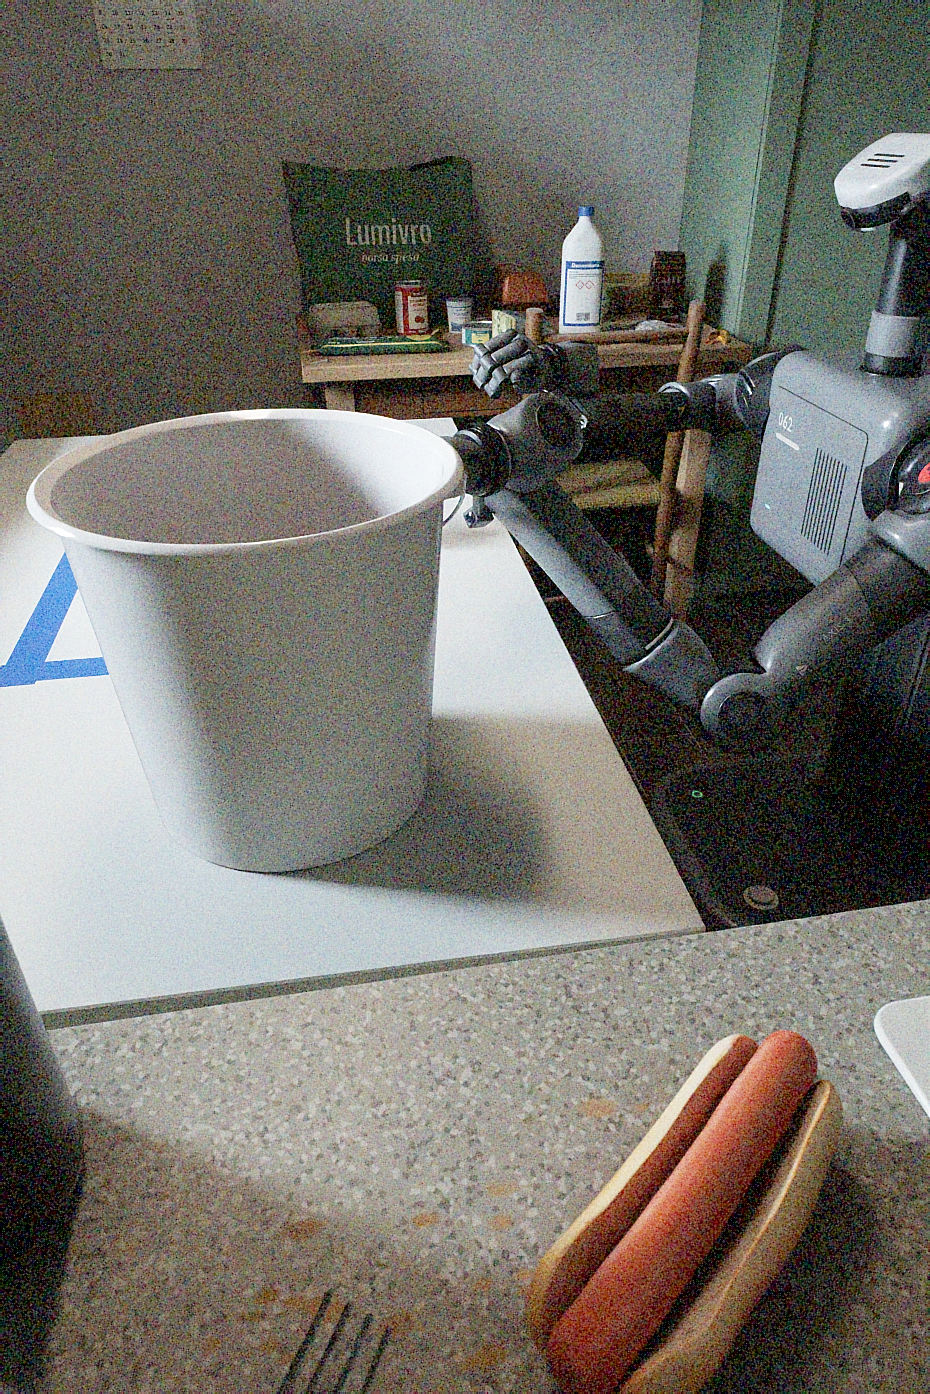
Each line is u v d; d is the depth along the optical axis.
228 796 0.619
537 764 0.771
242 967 0.590
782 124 1.939
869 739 1.359
